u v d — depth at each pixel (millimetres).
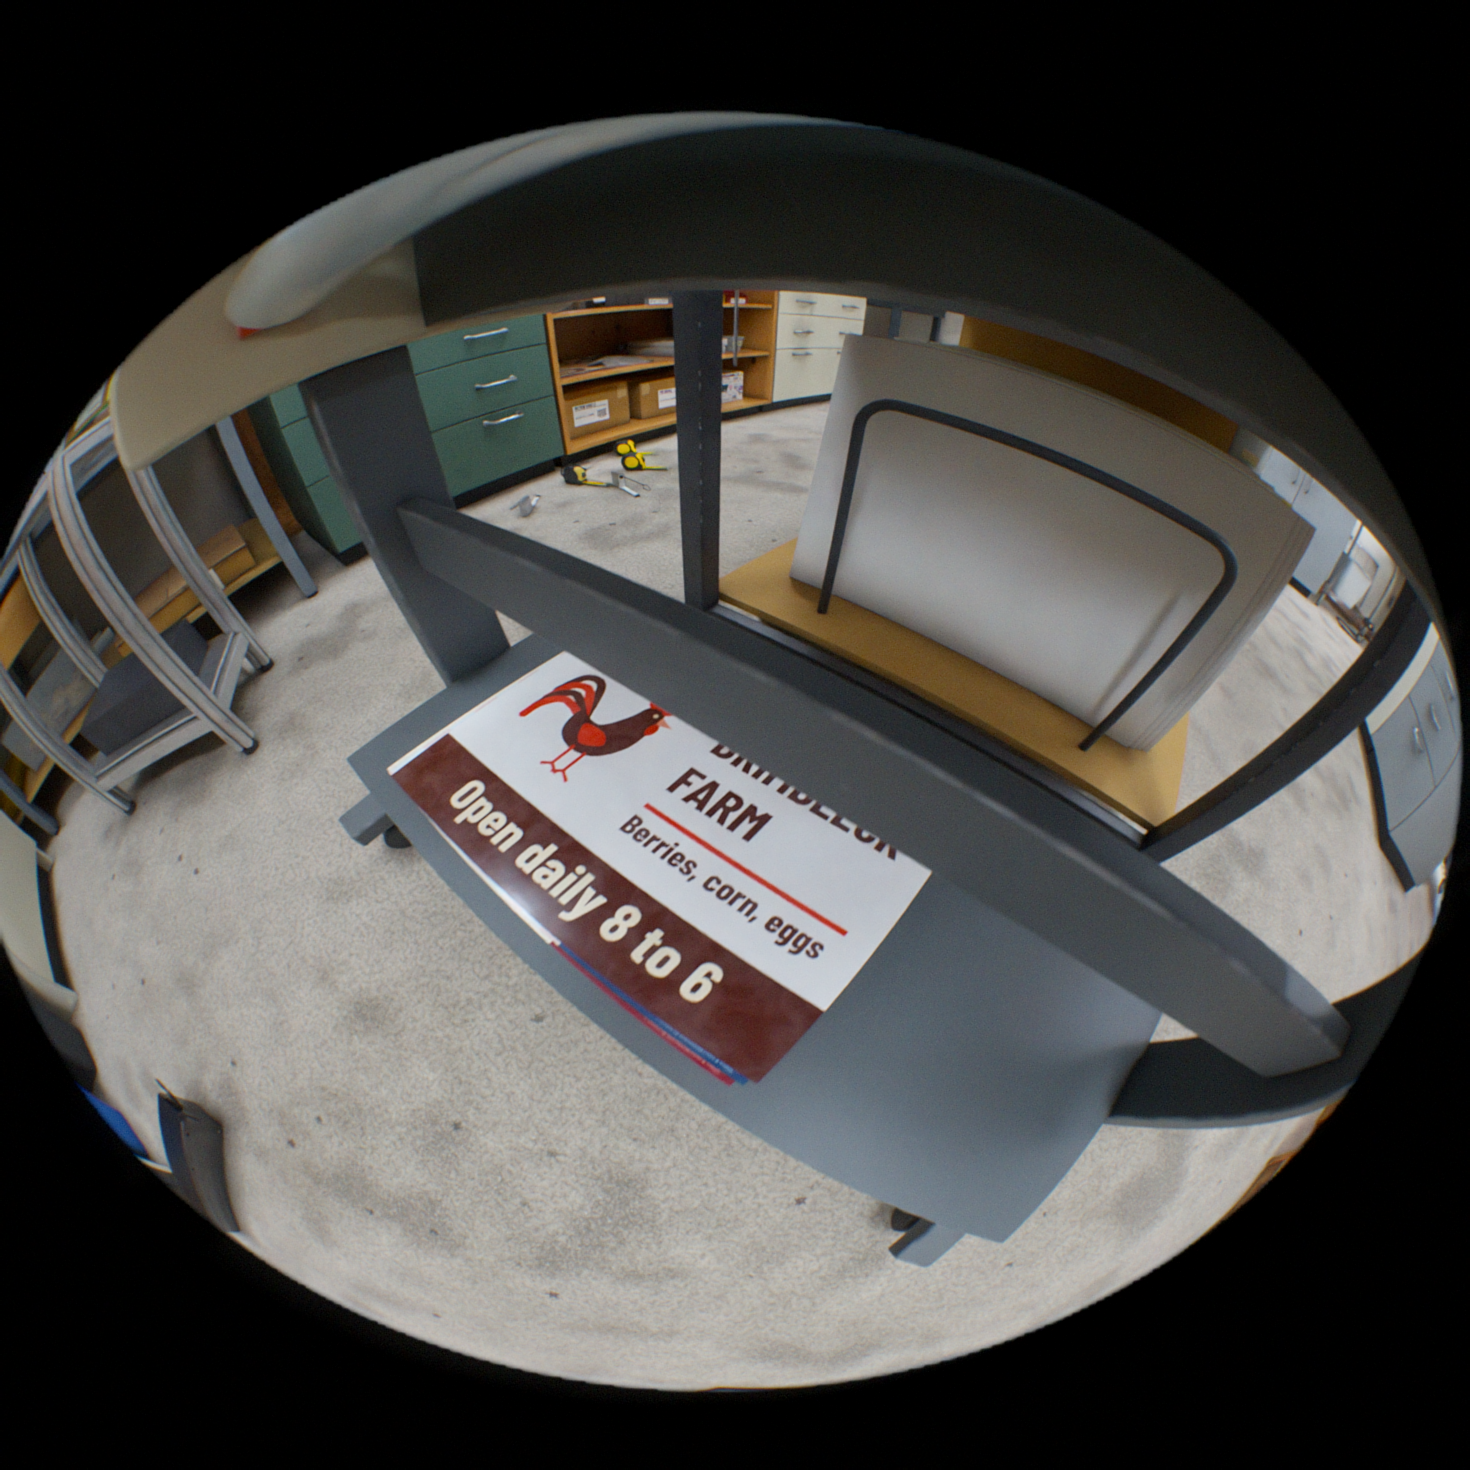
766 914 383
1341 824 610
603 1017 331
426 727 499
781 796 449
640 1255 313
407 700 806
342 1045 451
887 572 693
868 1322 210
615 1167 394
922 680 663
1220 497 319
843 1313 232
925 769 187
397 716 783
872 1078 300
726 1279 289
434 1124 405
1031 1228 288
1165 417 576
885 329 2380
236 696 828
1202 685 473
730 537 1126
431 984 519
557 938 367
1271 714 825
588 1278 280
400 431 302
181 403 123
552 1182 374
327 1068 426
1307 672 967
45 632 581
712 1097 295
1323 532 1042
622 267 134
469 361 903
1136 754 588
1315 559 1190
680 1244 327
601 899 389
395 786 453
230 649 726
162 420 120
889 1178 245
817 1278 284
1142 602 471
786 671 215
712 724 273
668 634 234
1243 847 611
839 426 577
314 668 869
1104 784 557
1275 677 923
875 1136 270
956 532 585
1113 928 168
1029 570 553
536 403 1154
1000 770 184
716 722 268
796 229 90
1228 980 129
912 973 351
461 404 995
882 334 2429
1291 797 670
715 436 529
